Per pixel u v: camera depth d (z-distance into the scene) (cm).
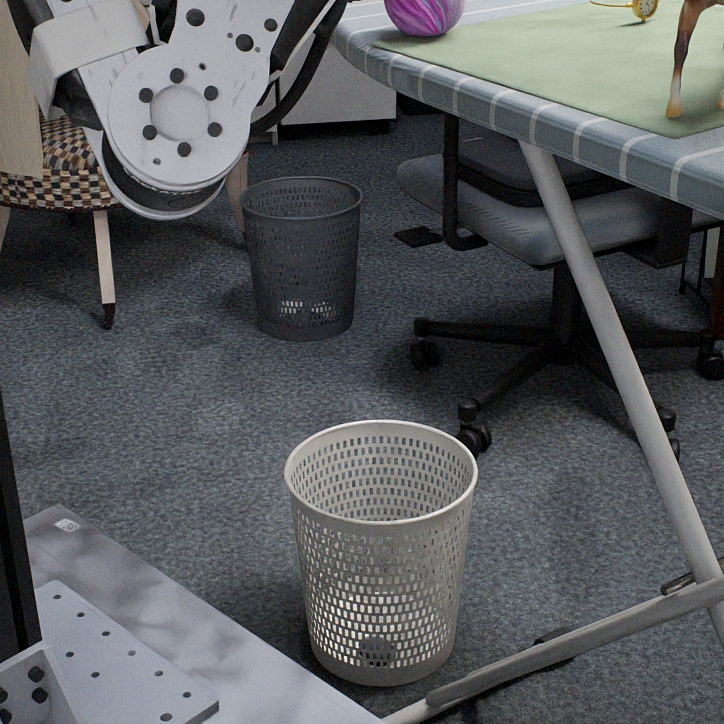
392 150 368.4
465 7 119.0
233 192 286.9
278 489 209.2
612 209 202.6
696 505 203.4
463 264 292.5
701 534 114.1
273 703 96.9
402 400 235.5
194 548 194.8
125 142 49.9
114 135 49.8
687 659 170.7
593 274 116.9
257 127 60.8
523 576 187.4
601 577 187.0
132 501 206.6
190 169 50.5
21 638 91.3
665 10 116.5
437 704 158.1
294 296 274.5
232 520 201.3
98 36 50.6
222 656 101.8
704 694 164.6
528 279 284.3
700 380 240.9
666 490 114.8
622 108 88.3
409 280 284.7
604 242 200.3
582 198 207.3
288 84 364.0
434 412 231.3
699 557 113.8
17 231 314.7
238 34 51.4
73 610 105.6
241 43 51.2
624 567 189.1
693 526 114.0
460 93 95.6
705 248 262.7
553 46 104.8
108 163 54.1
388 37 108.6
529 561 190.7
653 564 189.6
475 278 285.2
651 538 195.5
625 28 110.3
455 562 173.8
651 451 115.2
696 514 114.6
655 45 104.7
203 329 263.6
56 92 54.5
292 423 228.4
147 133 49.9
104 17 50.8
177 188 51.0
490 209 204.3
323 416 230.5
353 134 382.7
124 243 306.7
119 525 200.5
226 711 96.2
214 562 191.5
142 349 255.7
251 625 178.2
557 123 87.3
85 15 50.6
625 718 160.9
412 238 215.8
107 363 250.4
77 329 264.3
